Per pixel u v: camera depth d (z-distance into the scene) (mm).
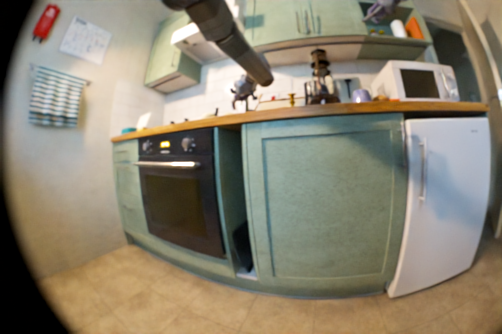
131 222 772
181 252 658
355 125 539
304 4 877
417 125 478
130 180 771
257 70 491
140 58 1056
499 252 276
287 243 569
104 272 393
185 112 1364
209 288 625
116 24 689
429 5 965
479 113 453
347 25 827
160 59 1112
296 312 501
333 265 530
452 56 1886
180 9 220
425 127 471
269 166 596
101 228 604
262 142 604
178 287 569
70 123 448
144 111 1172
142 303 351
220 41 319
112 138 809
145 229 734
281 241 574
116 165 811
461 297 238
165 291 504
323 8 860
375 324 346
